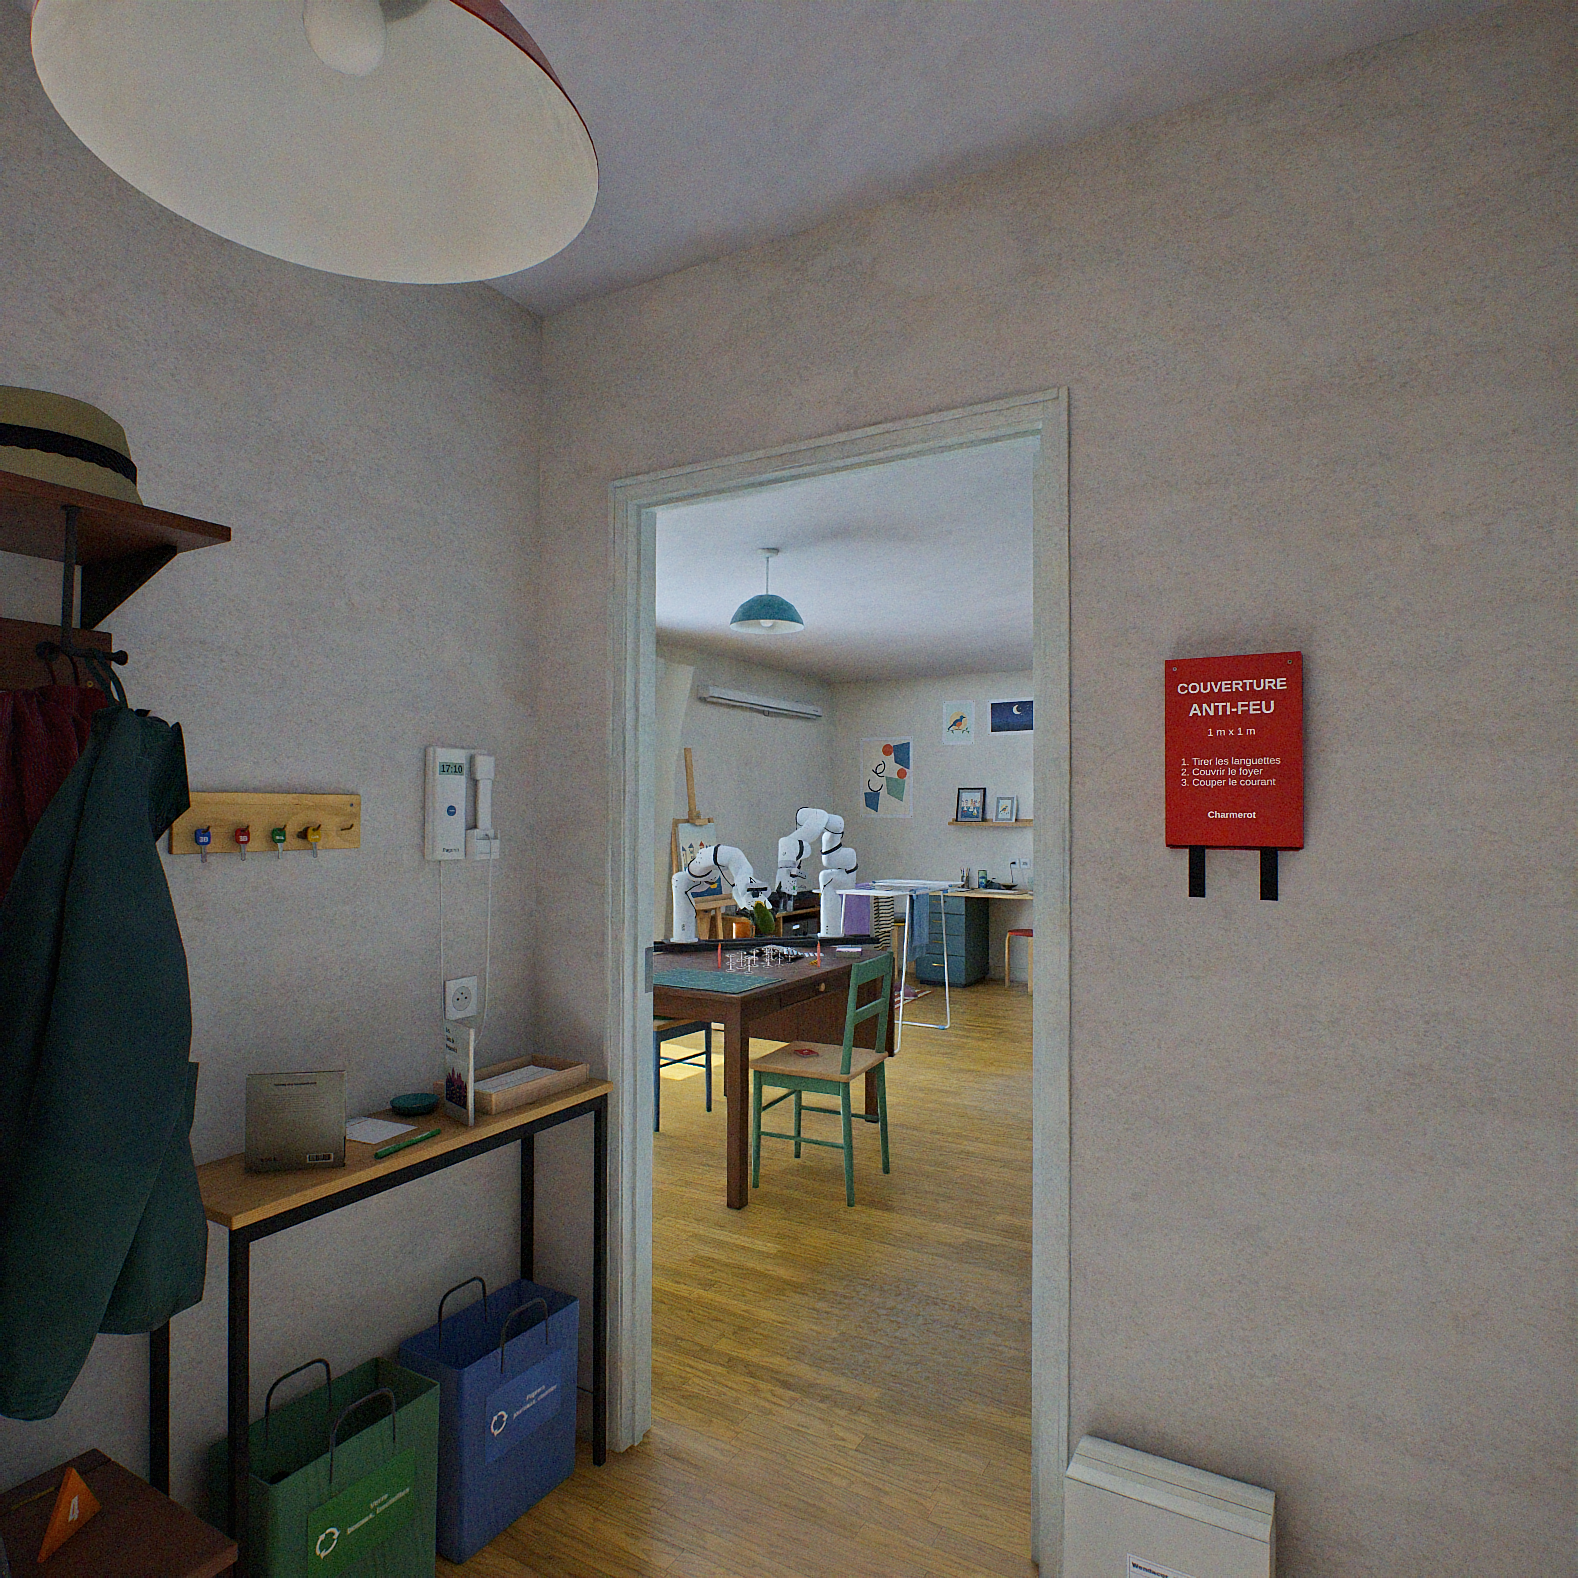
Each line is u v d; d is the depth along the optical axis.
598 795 2.163
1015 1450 2.110
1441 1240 1.375
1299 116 1.491
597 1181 2.067
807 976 3.774
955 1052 5.619
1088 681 1.637
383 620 1.904
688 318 2.066
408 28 0.800
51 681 1.397
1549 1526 1.304
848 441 1.864
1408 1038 1.400
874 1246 3.110
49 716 1.331
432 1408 1.714
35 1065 1.137
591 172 0.771
